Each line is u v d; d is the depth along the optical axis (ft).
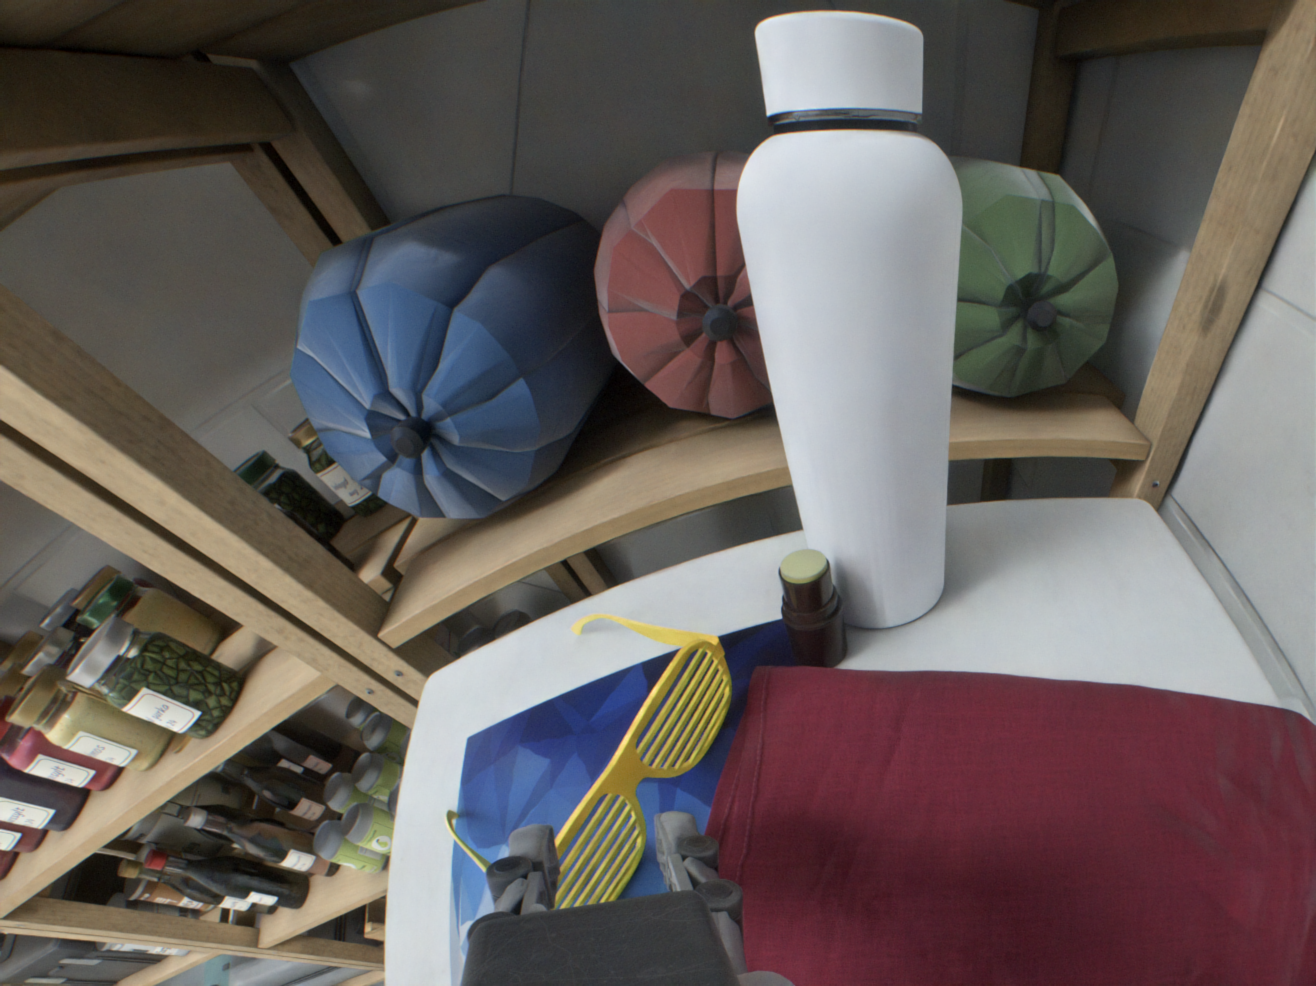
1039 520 0.875
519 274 0.348
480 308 0.319
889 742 0.654
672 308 0.481
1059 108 0.569
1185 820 0.679
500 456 0.548
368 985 2.228
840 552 0.582
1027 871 0.620
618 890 0.560
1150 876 0.638
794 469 0.472
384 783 1.310
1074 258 0.563
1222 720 0.725
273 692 0.506
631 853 0.586
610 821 0.493
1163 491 1.175
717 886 0.355
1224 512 1.043
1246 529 1.000
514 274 0.339
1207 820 0.684
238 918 1.040
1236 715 0.729
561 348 0.500
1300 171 0.331
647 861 0.587
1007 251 0.536
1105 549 0.869
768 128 0.525
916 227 0.220
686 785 0.625
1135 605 0.827
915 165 0.174
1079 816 0.661
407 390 0.321
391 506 0.735
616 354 0.558
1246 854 0.665
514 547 0.701
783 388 0.359
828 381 0.344
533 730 0.617
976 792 0.661
